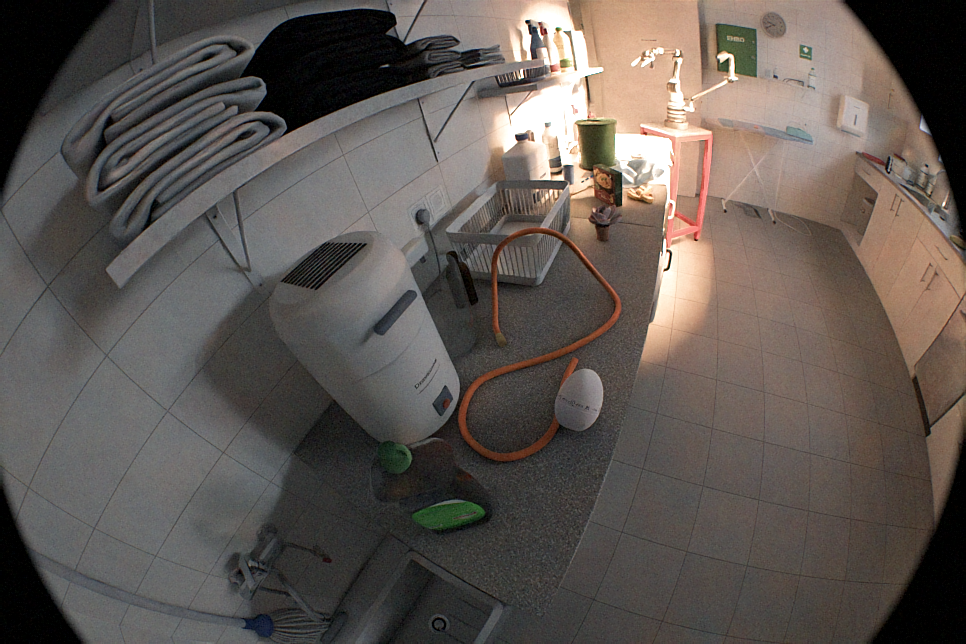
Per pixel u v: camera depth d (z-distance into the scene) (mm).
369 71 360
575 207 1095
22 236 118
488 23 828
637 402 1464
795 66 1207
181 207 179
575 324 711
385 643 891
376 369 436
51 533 144
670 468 1197
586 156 1286
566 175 1221
